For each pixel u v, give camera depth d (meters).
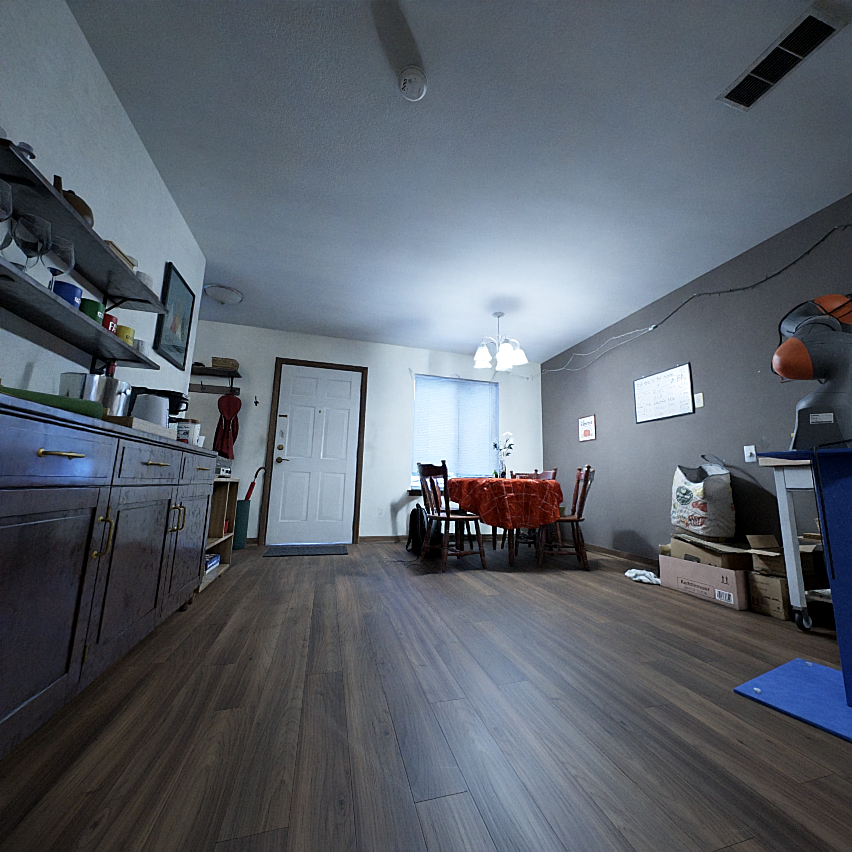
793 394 2.340
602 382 4.010
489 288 3.269
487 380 4.963
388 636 1.665
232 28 1.428
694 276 3.011
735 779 0.886
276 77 1.598
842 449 1.168
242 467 3.958
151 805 0.778
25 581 0.801
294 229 2.562
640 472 3.442
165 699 1.152
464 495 3.260
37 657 0.851
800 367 1.340
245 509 3.727
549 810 0.789
